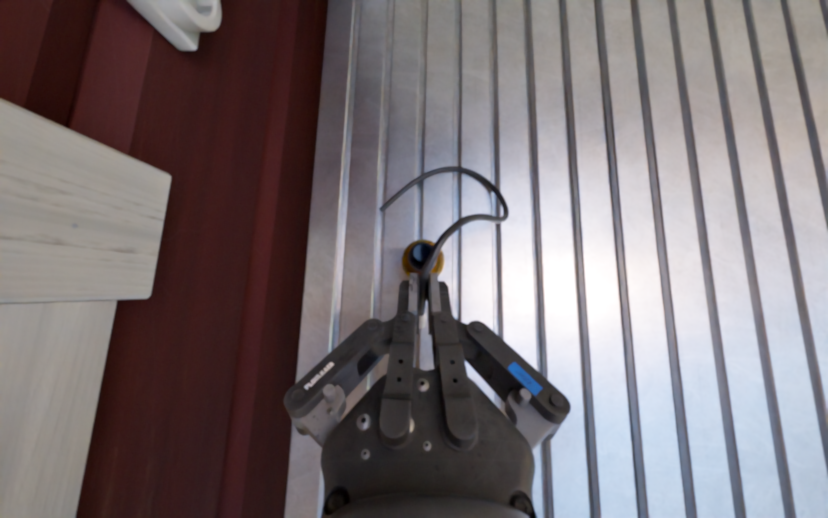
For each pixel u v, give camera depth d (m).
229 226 0.363
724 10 0.346
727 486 0.268
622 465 0.275
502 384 0.143
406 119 0.344
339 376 0.135
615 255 0.307
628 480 0.272
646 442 0.277
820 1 0.347
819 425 0.278
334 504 0.097
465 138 0.336
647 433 0.278
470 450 0.109
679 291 0.297
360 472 0.103
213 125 0.332
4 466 0.162
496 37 0.356
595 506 0.276
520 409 0.128
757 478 0.268
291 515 0.282
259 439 0.442
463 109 0.342
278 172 0.481
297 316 0.562
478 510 0.077
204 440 0.331
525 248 0.312
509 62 0.349
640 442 0.278
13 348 0.165
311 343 0.307
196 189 0.310
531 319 0.300
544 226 0.315
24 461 0.170
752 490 0.266
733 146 0.321
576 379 0.289
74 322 0.193
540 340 0.308
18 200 0.163
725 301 0.294
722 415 0.285
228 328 0.366
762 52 0.335
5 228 0.158
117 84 0.239
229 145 0.359
